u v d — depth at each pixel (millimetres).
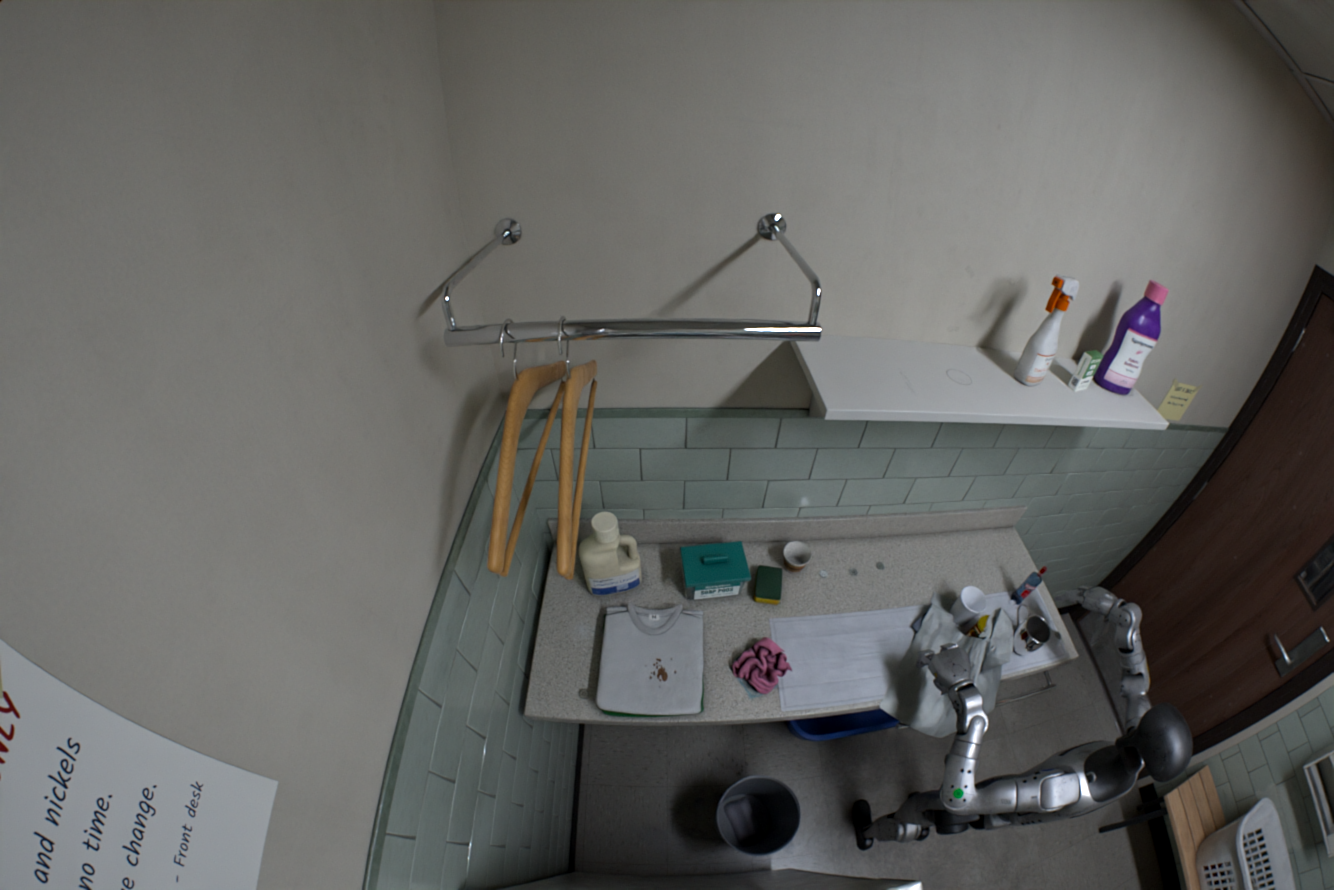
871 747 1502
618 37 480
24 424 84
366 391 448
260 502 288
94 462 134
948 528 1207
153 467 181
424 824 445
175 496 200
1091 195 565
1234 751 646
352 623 402
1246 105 297
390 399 500
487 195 634
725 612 1060
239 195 228
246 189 233
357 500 432
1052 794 491
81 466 124
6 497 71
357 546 427
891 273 725
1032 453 1021
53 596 95
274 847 207
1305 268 471
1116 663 1440
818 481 1078
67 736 77
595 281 747
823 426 961
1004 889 949
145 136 125
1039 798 499
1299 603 550
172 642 180
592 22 462
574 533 555
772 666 944
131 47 82
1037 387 710
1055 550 1374
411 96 437
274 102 230
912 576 1114
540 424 954
